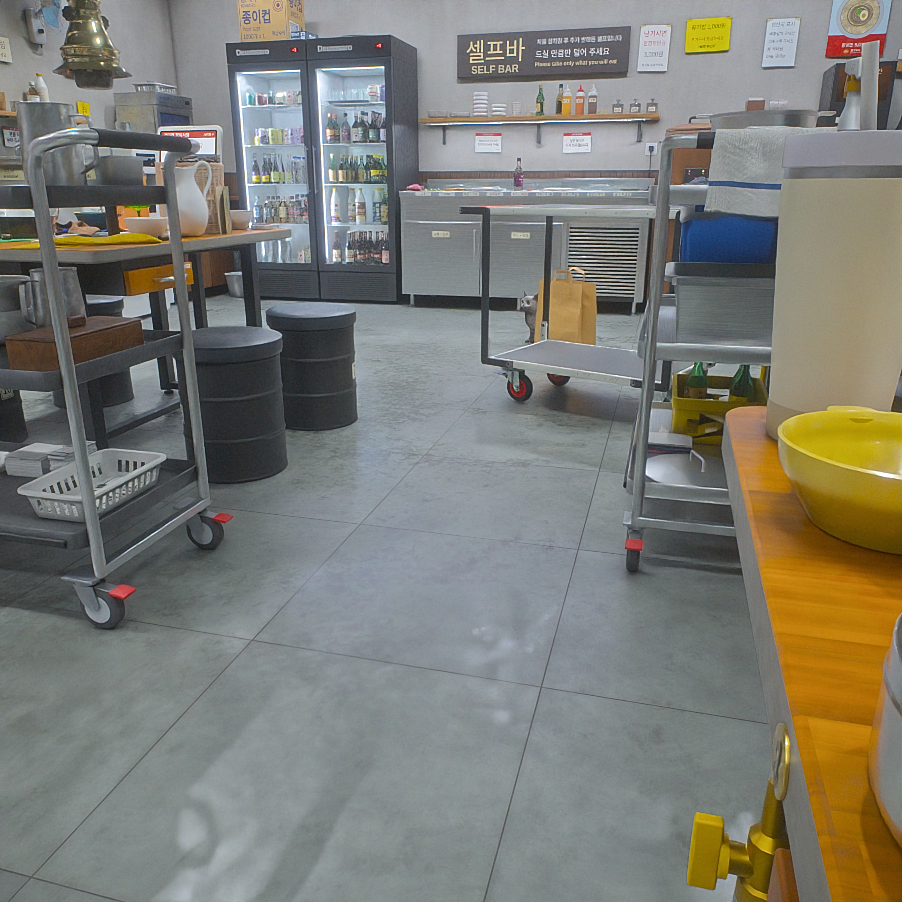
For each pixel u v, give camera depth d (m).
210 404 2.356
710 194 1.484
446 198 5.633
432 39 6.011
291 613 1.698
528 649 1.566
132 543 1.697
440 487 2.407
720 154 1.463
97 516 1.563
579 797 1.187
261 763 1.257
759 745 1.297
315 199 5.986
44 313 1.772
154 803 1.176
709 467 1.926
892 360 0.487
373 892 1.027
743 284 1.811
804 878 0.220
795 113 1.905
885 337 0.477
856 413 0.438
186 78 6.627
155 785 1.211
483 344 3.288
